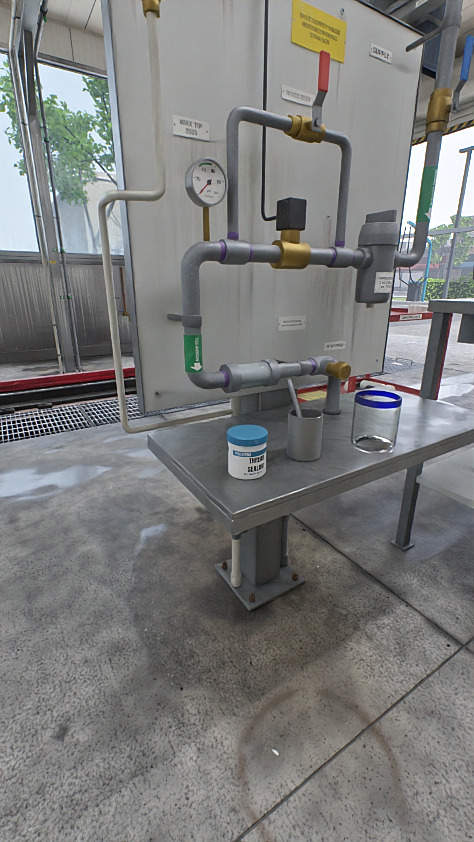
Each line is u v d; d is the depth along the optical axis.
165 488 1.820
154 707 0.877
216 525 1.540
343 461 0.706
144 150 0.682
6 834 0.674
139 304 0.754
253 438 0.615
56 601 1.171
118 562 1.335
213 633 1.063
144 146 0.681
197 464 0.695
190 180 0.618
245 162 0.786
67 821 0.691
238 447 0.623
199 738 0.817
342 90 0.857
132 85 0.645
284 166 0.835
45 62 4.198
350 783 0.743
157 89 0.616
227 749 0.798
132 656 0.997
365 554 1.374
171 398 0.849
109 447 2.279
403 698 0.901
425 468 1.361
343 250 0.827
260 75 0.753
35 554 1.375
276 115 0.671
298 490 0.607
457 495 1.196
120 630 1.072
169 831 0.678
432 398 1.223
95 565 1.321
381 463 0.707
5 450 2.238
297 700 0.892
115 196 0.655
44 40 4.099
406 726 0.839
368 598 1.181
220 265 0.821
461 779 0.749
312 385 3.717
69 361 4.156
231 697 0.898
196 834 0.674
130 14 0.617
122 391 0.843
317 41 0.793
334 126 0.872
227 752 0.792
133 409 3.003
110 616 1.118
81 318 5.066
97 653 1.005
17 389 3.356
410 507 1.348
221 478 0.644
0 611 1.135
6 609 1.142
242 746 0.803
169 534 1.484
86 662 0.982
